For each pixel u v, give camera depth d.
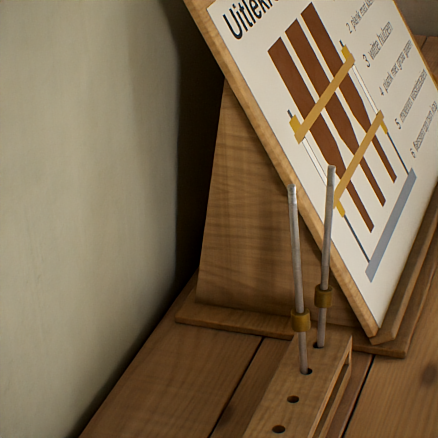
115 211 0.892
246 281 0.966
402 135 1.119
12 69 0.709
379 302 0.943
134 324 0.959
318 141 0.943
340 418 0.855
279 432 0.791
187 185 1.044
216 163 0.922
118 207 0.897
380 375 0.902
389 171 1.058
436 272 1.040
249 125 0.895
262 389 0.892
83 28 0.798
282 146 0.882
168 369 0.920
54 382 0.822
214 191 0.935
